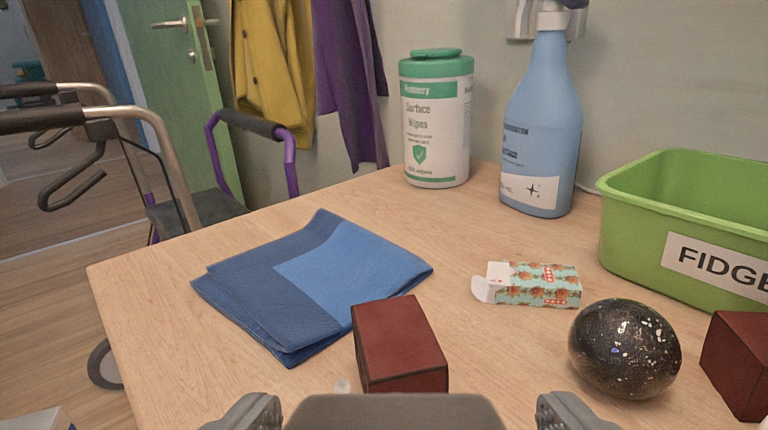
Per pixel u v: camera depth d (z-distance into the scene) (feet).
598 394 0.926
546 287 1.178
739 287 1.043
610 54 1.783
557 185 1.632
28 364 4.481
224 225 1.825
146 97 6.770
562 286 1.176
